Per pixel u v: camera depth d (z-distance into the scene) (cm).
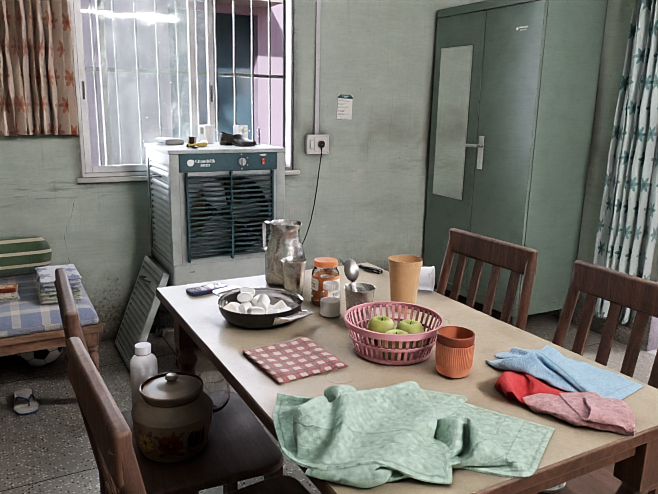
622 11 329.2
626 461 119.2
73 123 301.3
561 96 334.7
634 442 105.2
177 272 290.2
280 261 183.1
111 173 320.4
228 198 341.1
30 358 291.9
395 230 415.6
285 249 183.1
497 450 92.9
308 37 355.4
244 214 298.1
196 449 149.2
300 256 185.5
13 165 296.8
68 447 231.9
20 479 211.9
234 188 341.5
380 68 382.8
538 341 146.1
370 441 94.4
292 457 96.1
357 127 384.0
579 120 345.4
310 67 360.0
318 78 362.7
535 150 334.0
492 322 158.4
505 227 355.1
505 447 99.4
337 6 360.0
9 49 282.8
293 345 138.4
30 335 246.5
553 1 317.2
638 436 105.5
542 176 340.9
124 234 329.3
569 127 342.8
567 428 106.5
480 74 360.7
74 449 230.7
